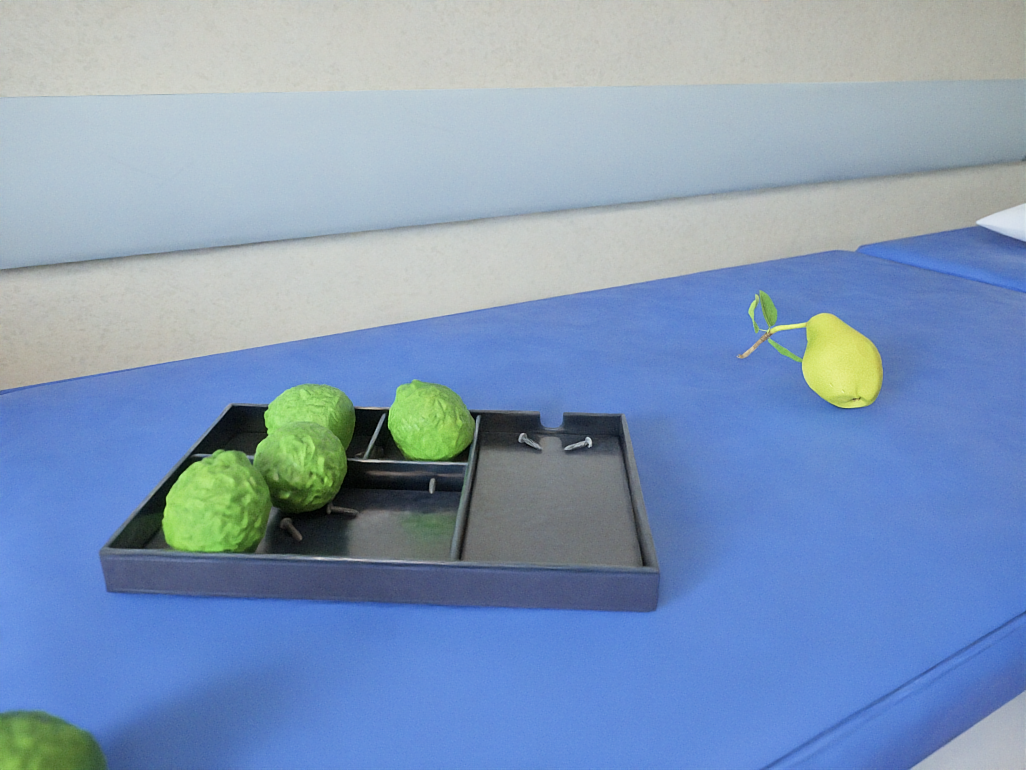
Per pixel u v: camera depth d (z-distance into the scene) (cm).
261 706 36.8
